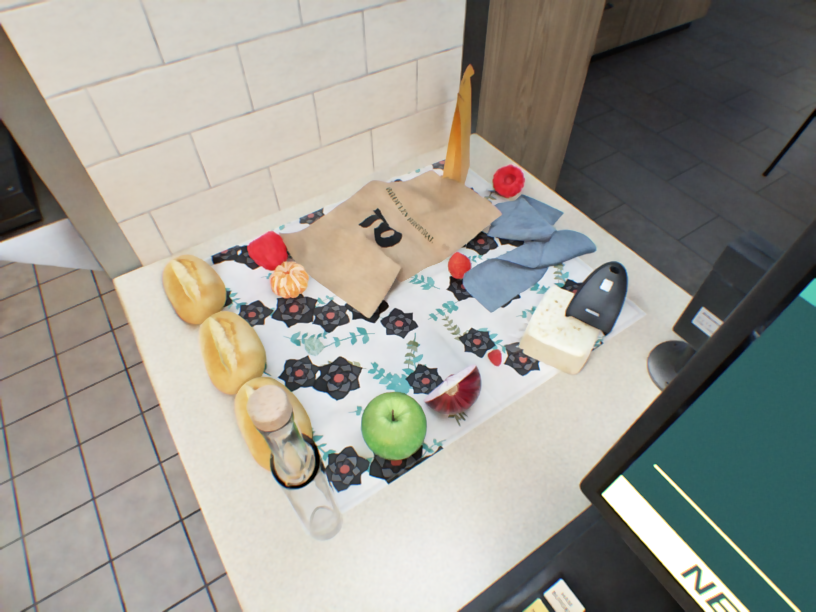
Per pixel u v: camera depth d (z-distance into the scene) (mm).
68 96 602
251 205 863
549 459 610
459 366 692
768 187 2382
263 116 767
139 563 1364
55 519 1437
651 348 711
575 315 647
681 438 293
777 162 2368
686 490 300
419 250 826
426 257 817
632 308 755
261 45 693
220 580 1339
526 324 731
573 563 479
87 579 1337
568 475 597
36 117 595
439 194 901
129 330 1864
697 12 3312
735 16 3660
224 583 1335
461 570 534
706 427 278
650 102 2867
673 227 2203
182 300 707
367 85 834
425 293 775
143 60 623
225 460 611
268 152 813
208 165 769
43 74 573
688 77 3058
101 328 1870
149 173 724
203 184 786
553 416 646
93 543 1396
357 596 518
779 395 242
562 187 2378
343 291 770
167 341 722
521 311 752
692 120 2750
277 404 338
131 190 726
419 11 795
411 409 571
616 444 339
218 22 643
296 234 840
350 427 637
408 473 600
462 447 620
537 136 1444
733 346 255
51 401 1678
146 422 1631
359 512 572
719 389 266
